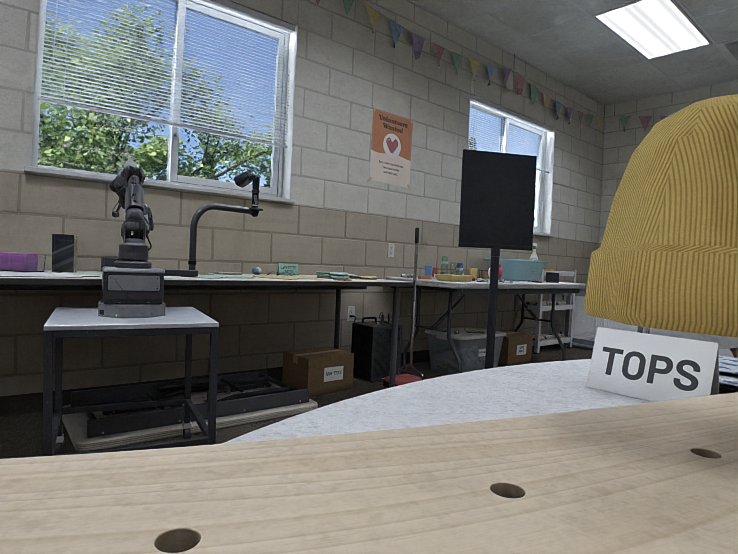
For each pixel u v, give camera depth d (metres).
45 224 2.412
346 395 3.059
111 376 2.649
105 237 2.593
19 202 2.335
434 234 4.222
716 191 0.187
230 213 3.041
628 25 4.034
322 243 3.492
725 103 0.199
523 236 1.412
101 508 0.156
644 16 3.865
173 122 2.890
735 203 0.183
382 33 3.738
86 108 2.517
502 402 0.420
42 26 2.427
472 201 1.383
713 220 0.187
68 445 2.037
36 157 2.453
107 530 0.144
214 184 3.074
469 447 0.228
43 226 2.407
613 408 0.301
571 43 4.460
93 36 2.531
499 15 4.035
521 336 4.242
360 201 3.689
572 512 0.169
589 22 4.045
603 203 6.126
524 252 5.112
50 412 1.453
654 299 0.195
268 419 2.515
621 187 0.235
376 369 3.454
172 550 0.148
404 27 3.814
